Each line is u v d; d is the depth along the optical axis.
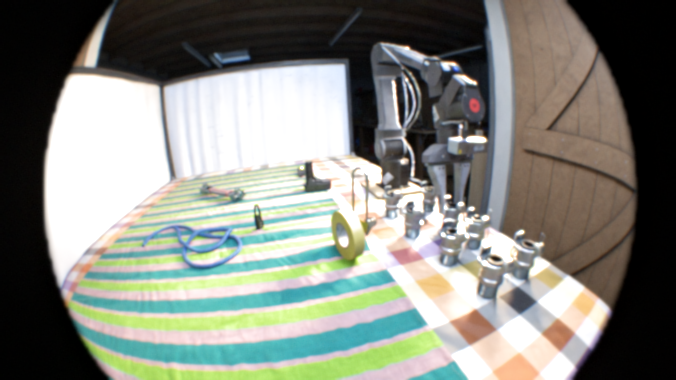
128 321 0.242
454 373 0.190
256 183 0.957
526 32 0.689
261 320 0.289
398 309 0.298
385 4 2.437
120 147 0.685
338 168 1.114
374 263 0.407
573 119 0.610
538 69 0.709
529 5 0.590
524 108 0.849
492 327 0.238
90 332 0.173
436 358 0.215
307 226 0.555
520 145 0.919
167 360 0.199
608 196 0.484
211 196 0.829
